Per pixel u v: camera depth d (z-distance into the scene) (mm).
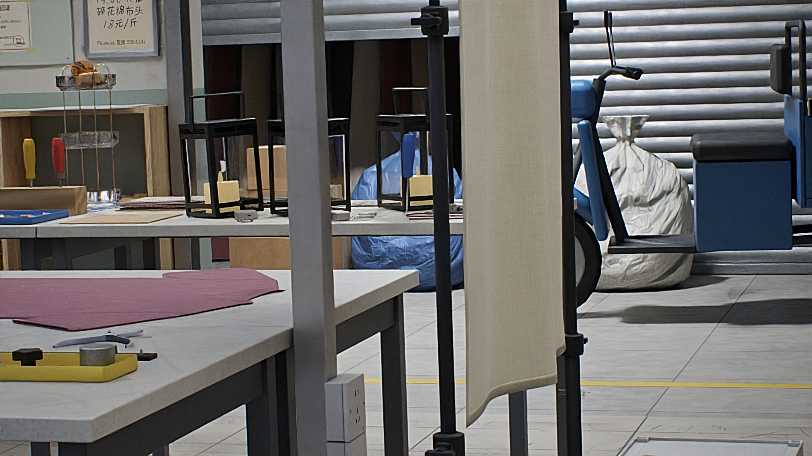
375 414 6228
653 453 4827
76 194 4981
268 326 2854
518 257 2672
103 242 4958
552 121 2931
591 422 5976
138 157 6280
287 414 2882
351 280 3378
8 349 2709
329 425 2795
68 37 6294
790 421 5885
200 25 6296
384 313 3400
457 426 5988
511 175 2660
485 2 2491
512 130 2658
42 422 2185
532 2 2679
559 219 2972
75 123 6327
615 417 6041
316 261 2794
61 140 4998
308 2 2759
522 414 4461
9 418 2196
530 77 2676
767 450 4816
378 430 5966
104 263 6349
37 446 4799
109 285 3388
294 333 2814
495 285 2635
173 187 6166
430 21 2270
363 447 2855
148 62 6239
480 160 2479
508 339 2662
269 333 2776
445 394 2350
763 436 5679
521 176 2671
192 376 2460
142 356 2566
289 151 2789
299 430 2827
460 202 4968
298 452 2831
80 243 4827
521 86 2666
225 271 3542
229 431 6031
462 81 2405
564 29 3069
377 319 3359
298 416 2825
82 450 2211
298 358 2816
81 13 6284
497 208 2638
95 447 2232
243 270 3549
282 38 2775
